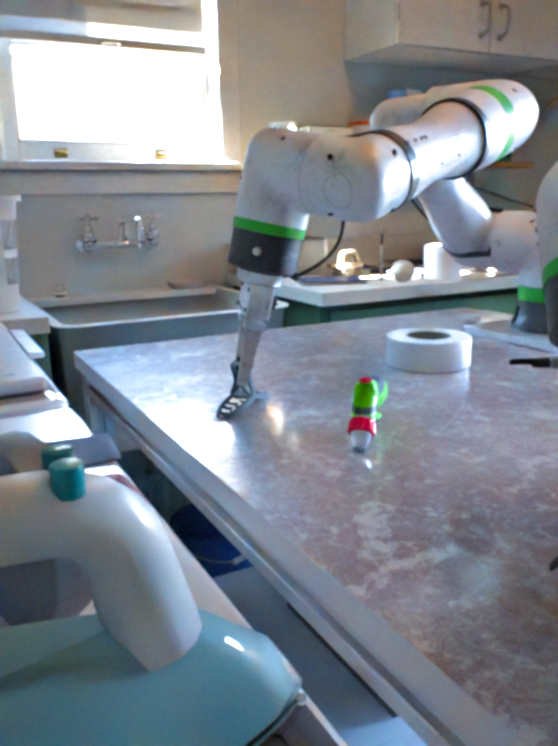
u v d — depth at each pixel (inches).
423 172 35.31
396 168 33.32
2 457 14.08
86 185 81.25
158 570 9.96
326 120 94.83
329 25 92.05
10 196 58.39
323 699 50.72
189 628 10.46
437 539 24.49
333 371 48.66
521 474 30.07
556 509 26.66
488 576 22.04
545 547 23.80
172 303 88.14
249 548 29.32
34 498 9.07
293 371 48.86
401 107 48.03
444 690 17.72
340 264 85.27
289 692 12.19
